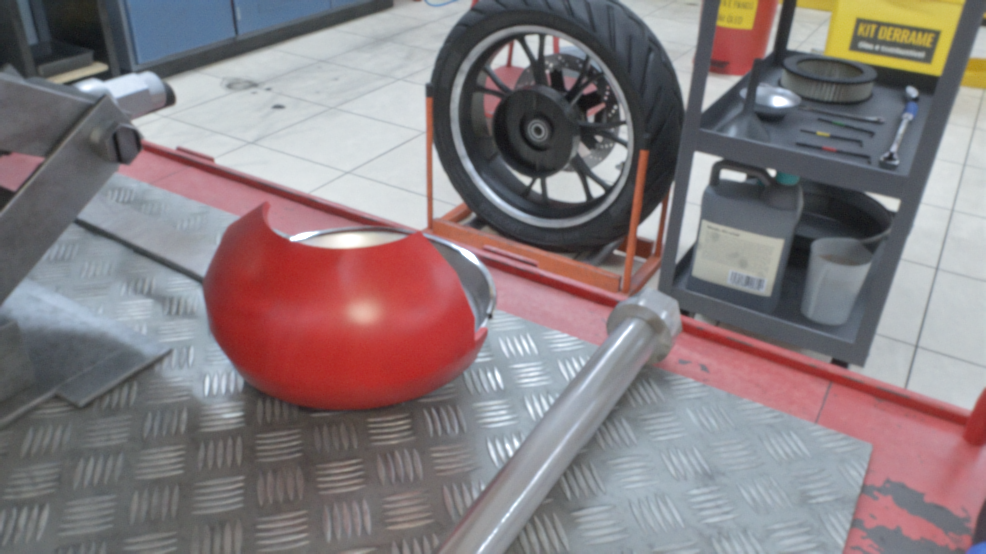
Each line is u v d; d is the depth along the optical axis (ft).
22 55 8.565
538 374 1.508
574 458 1.326
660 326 1.480
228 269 1.289
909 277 6.894
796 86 5.919
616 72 5.697
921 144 4.346
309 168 8.328
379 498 1.238
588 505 1.241
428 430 1.370
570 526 1.205
